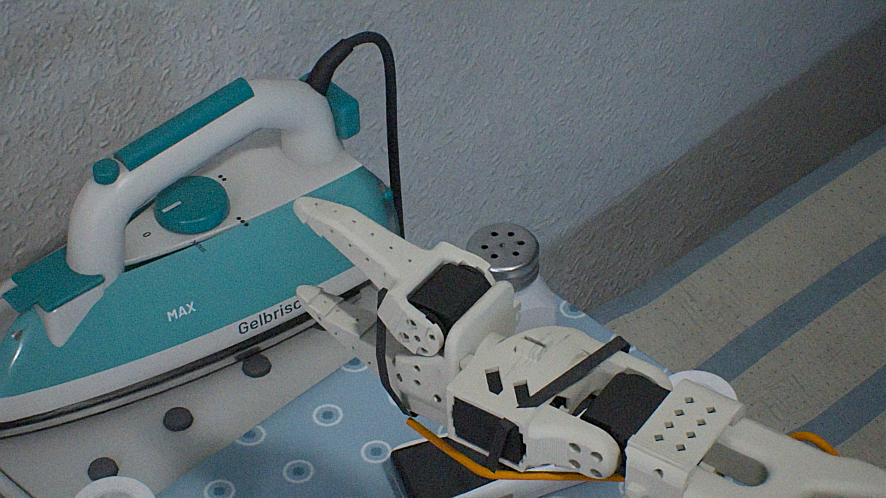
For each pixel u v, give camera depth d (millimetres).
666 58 1933
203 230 1344
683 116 1998
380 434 1307
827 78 2152
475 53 1736
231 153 1399
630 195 1998
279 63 1579
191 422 1347
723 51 1994
